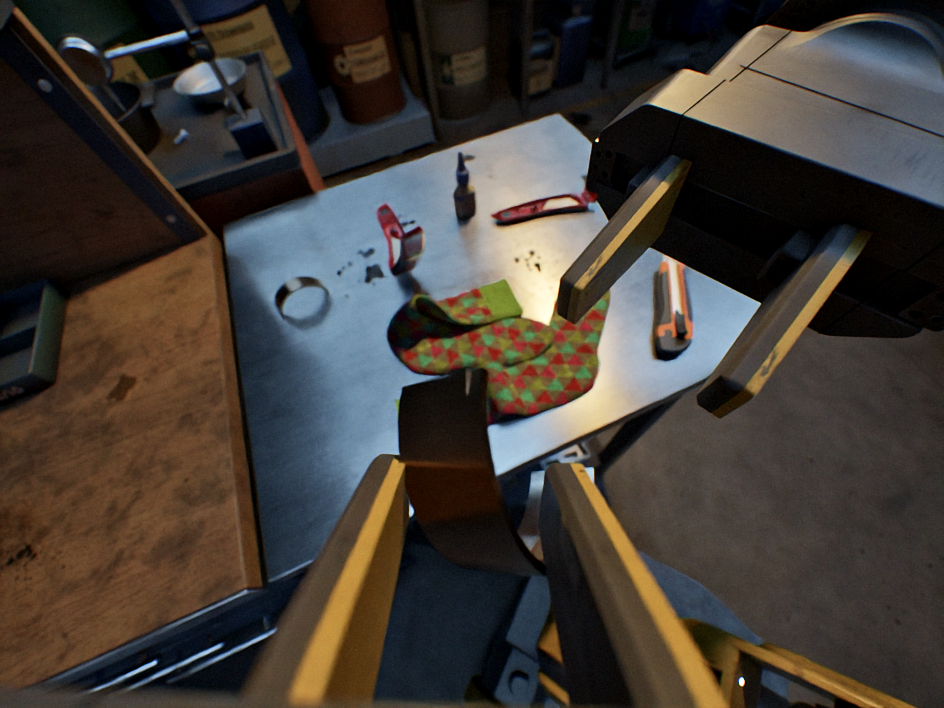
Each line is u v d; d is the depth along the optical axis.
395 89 2.013
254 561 0.404
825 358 1.409
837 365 1.392
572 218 0.594
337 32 1.716
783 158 0.104
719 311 0.489
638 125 0.126
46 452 0.463
